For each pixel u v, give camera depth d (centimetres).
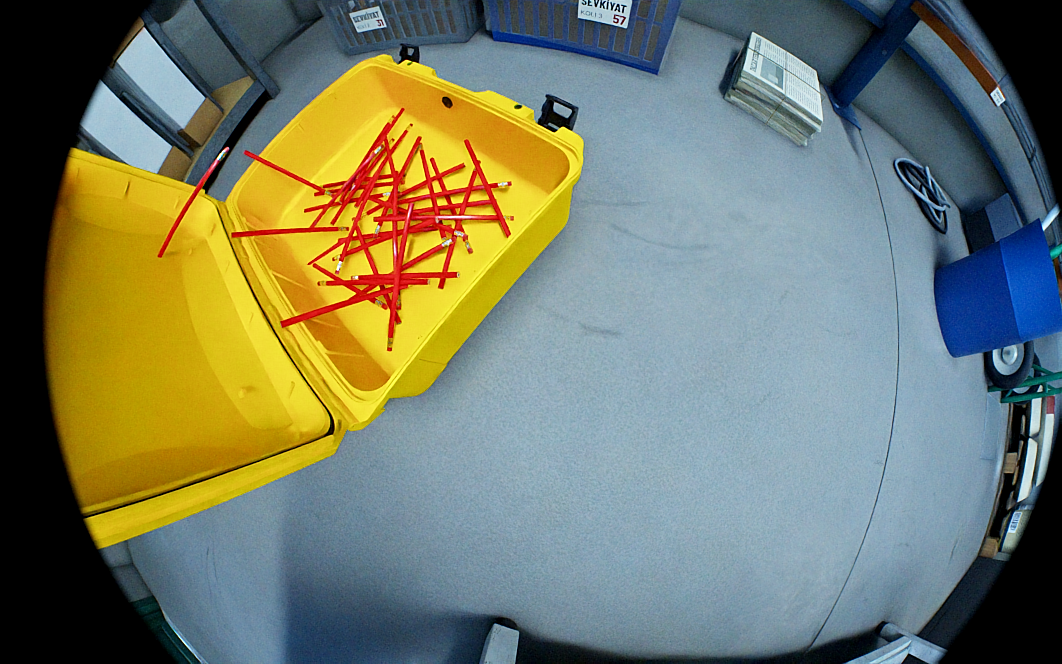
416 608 30.6
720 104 50.9
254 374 21.9
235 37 29.6
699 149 47.4
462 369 38.9
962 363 38.9
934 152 46.9
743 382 38.8
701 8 55.5
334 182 42.8
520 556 33.5
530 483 35.8
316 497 33.9
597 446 37.0
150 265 15.6
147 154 23.1
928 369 38.8
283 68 58.6
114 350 7.9
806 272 42.7
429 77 33.7
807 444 36.5
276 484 33.7
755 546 33.1
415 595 31.2
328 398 23.6
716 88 52.3
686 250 42.9
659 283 41.7
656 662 28.3
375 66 36.8
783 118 46.5
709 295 41.4
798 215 45.2
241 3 35.4
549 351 39.5
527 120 31.4
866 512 32.8
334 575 30.8
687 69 53.4
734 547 33.3
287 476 34.2
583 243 42.8
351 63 55.1
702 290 41.6
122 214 11.7
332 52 57.8
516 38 52.9
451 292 39.7
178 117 27.8
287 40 65.3
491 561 33.2
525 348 39.6
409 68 34.9
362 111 43.6
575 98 49.6
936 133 40.8
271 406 21.4
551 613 31.3
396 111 47.2
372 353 37.2
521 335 39.9
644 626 30.5
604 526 34.6
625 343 39.8
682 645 29.1
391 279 36.7
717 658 27.7
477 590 31.9
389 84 40.3
